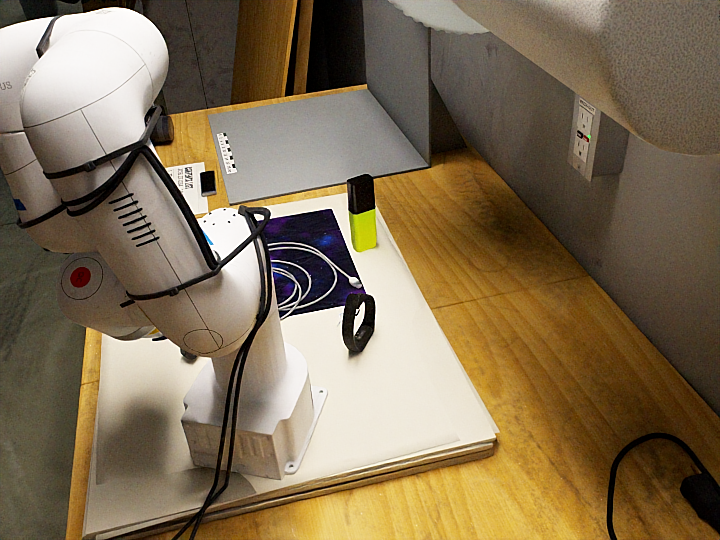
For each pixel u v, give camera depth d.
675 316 0.880
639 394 0.862
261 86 2.138
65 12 5.785
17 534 1.753
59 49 0.479
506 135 1.276
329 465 0.766
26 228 0.631
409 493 0.766
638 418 0.832
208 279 0.543
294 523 0.745
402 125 1.485
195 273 0.535
